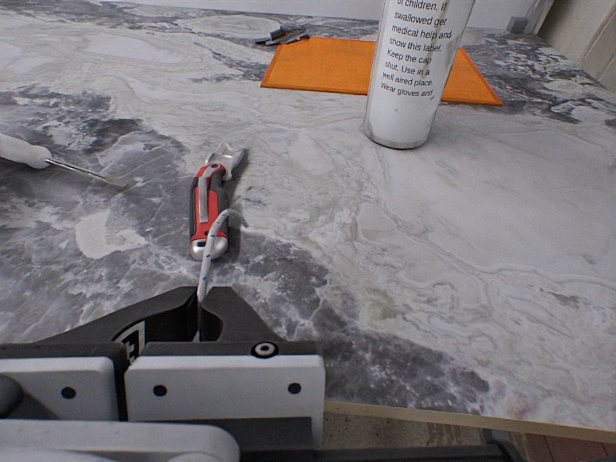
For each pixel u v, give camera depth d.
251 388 0.069
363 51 0.588
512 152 0.380
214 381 0.068
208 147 0.361
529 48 0.650
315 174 0.335
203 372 0.068
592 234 0.291
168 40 0.598
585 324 0.228
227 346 0.075
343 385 0.194
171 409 0.069
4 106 0.405
